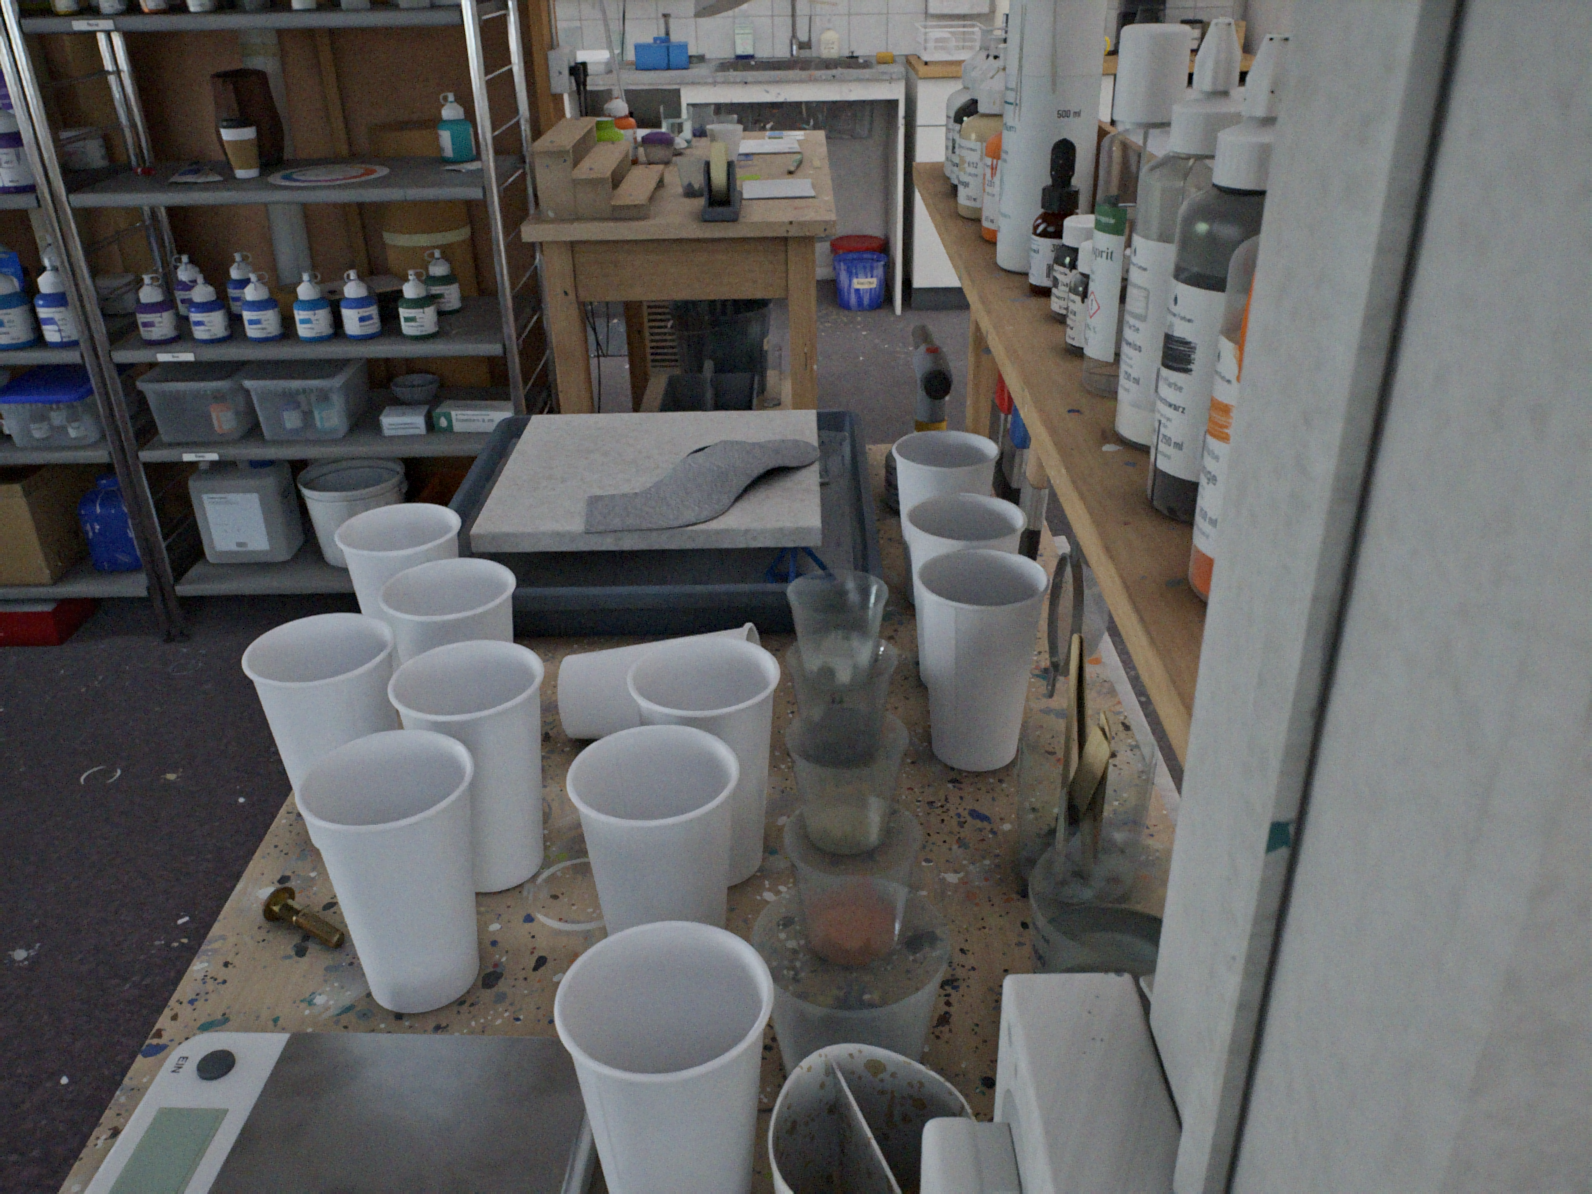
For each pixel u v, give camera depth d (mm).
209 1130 615
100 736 2536
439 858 673
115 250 3165
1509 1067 205
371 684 793
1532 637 176
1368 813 229
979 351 1379
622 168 2786
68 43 2709
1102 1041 374
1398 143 200
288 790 2363
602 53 4994
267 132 2637
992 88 1024
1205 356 493
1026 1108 359
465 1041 656
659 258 2545
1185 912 342
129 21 2293
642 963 579
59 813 2315
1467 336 191
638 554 1230
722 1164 544
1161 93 598
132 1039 1837
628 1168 539
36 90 2345
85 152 2665
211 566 2895
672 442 1292
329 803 702
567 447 1285
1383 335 213
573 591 1059
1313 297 249
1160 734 2476
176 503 3452
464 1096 625
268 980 742
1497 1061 204
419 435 2719
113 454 2663
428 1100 623
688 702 819
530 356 3293
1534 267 174
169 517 3143
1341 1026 242
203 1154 604
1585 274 162
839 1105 566
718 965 577
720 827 672
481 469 1309
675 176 2923
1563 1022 200
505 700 819
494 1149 598
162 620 2842
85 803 2340
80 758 2469
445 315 2762
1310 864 256
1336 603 236
